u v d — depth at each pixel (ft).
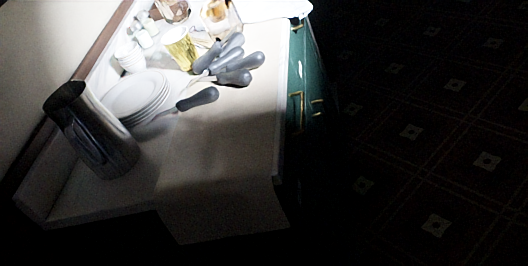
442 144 6.106
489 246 4.844
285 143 2.967
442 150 6.031
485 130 6.017
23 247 2.980
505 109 6.158
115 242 3.177
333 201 4.217
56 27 3.614
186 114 3.276
